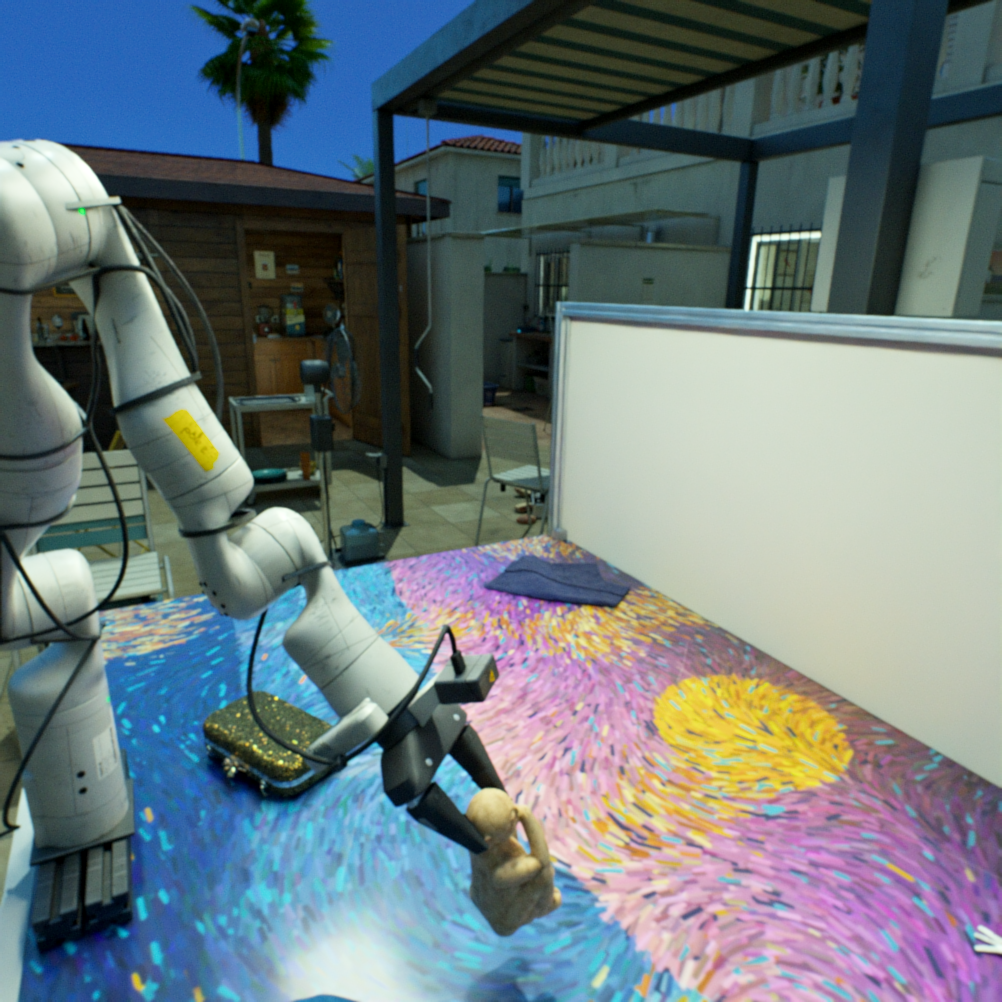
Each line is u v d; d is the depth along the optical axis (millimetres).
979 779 970
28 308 477
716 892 781
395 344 4272
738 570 1339
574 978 680
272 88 16639
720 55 3144
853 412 1082
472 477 5829
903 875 807
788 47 3024
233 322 6402
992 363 899
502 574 1622
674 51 3103
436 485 5575
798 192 6503
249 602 575
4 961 689
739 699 1153
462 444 6416
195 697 1132
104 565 2498
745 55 3137
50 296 7706
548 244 10402
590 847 841
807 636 1213
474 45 2826
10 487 569
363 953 702
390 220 4058
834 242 1599
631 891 780
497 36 2720
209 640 1314
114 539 2600
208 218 6082
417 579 1606
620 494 1643
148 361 525
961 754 997
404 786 569
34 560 711
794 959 703
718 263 7257
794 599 1228
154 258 5645
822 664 1192
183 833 851
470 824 592
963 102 3839
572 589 1547
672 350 1426
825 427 1130
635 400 1551
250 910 748
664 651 1303
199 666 1224
